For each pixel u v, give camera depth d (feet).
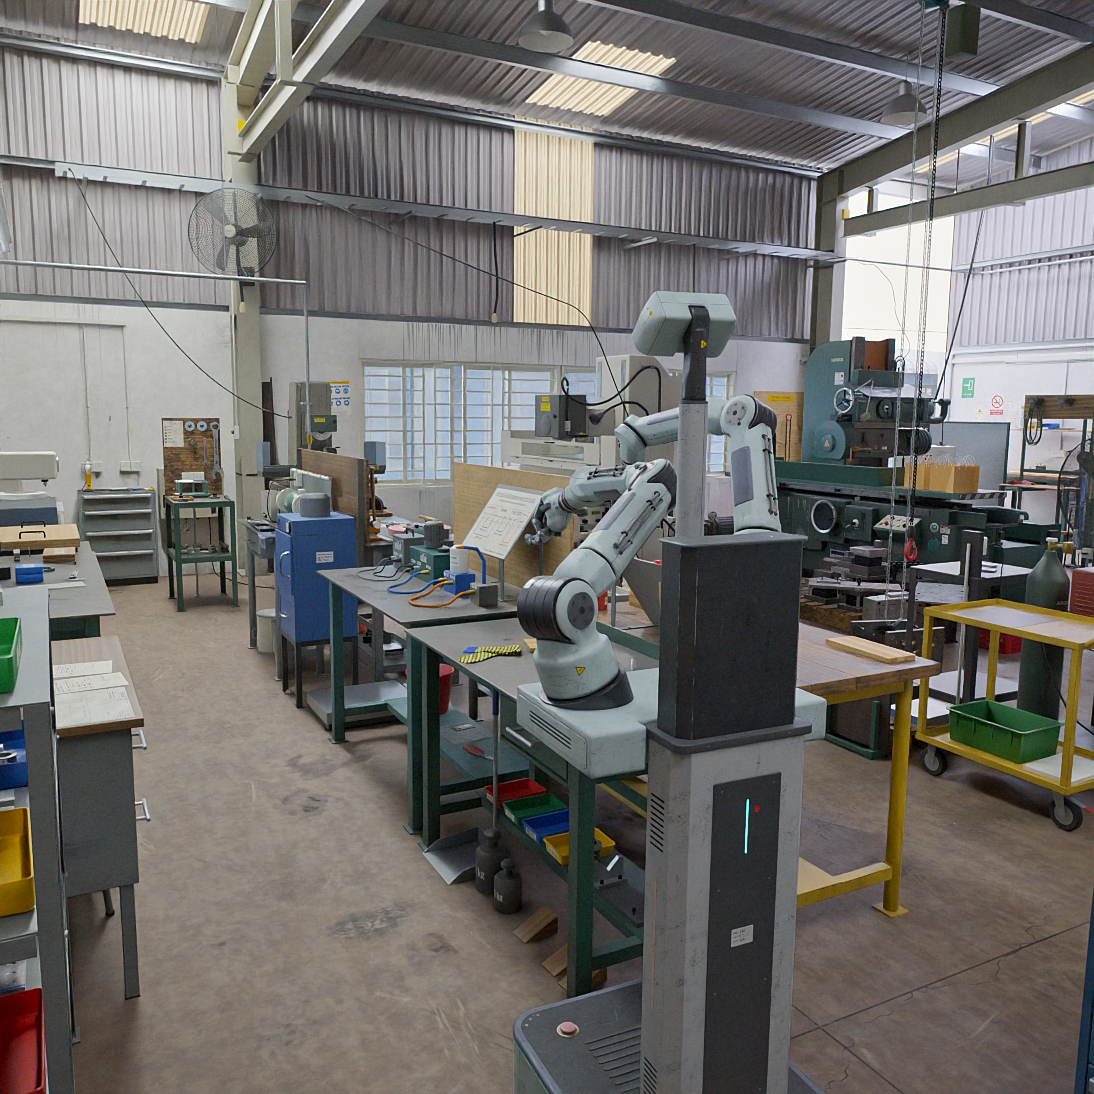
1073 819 11.664
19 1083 5.130
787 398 39.466
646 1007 5.502
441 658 15.299
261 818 11.919
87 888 7.956
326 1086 7.214
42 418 26.883
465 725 13.844
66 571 13.602
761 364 38.702
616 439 21.675
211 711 16.103
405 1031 7.862
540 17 22.606
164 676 18.172
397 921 9.541
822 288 39.333
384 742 14.683
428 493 32.626
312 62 20.212
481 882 10.107
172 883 10.270
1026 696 14.508
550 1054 6.329
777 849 5.424
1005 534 27.302
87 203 24.818
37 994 5.702
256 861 10.787
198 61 28.019
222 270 26.397
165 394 28.314
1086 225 38.143
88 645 10.309
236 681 17.885
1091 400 31.997
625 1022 6.669
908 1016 8.121
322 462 18.843
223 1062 7.468
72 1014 7.785
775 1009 5.587
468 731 13.628
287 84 20.618
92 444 27.564
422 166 31.561
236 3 24.443
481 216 30.358
